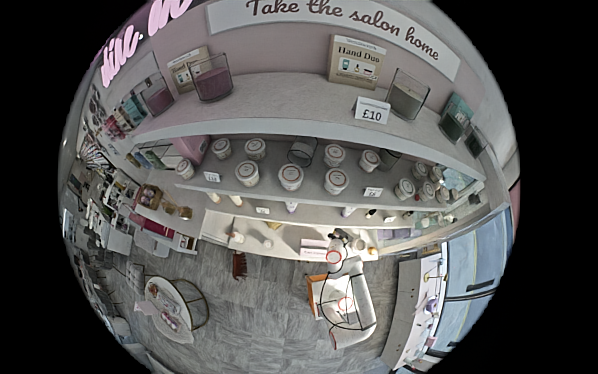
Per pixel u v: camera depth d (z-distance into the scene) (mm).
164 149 642
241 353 917
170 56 212
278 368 786
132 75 199
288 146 530
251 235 1061
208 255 1661
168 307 767
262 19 170
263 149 464
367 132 190
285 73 300
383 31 142
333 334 390
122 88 221
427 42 96
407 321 758
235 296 1406
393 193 428
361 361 718
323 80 276
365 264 1582
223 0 97
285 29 200
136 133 226
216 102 234
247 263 1639
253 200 729
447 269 854
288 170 415
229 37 210
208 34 188
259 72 312
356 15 129
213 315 1221
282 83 262
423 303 739
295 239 1046
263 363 837
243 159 503
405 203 407
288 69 301
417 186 439
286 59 276
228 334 1085
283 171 414
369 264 1576
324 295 940
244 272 1573
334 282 992
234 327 1161
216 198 683
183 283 1405
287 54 263
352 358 799
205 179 465
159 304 799
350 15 134
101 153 726
